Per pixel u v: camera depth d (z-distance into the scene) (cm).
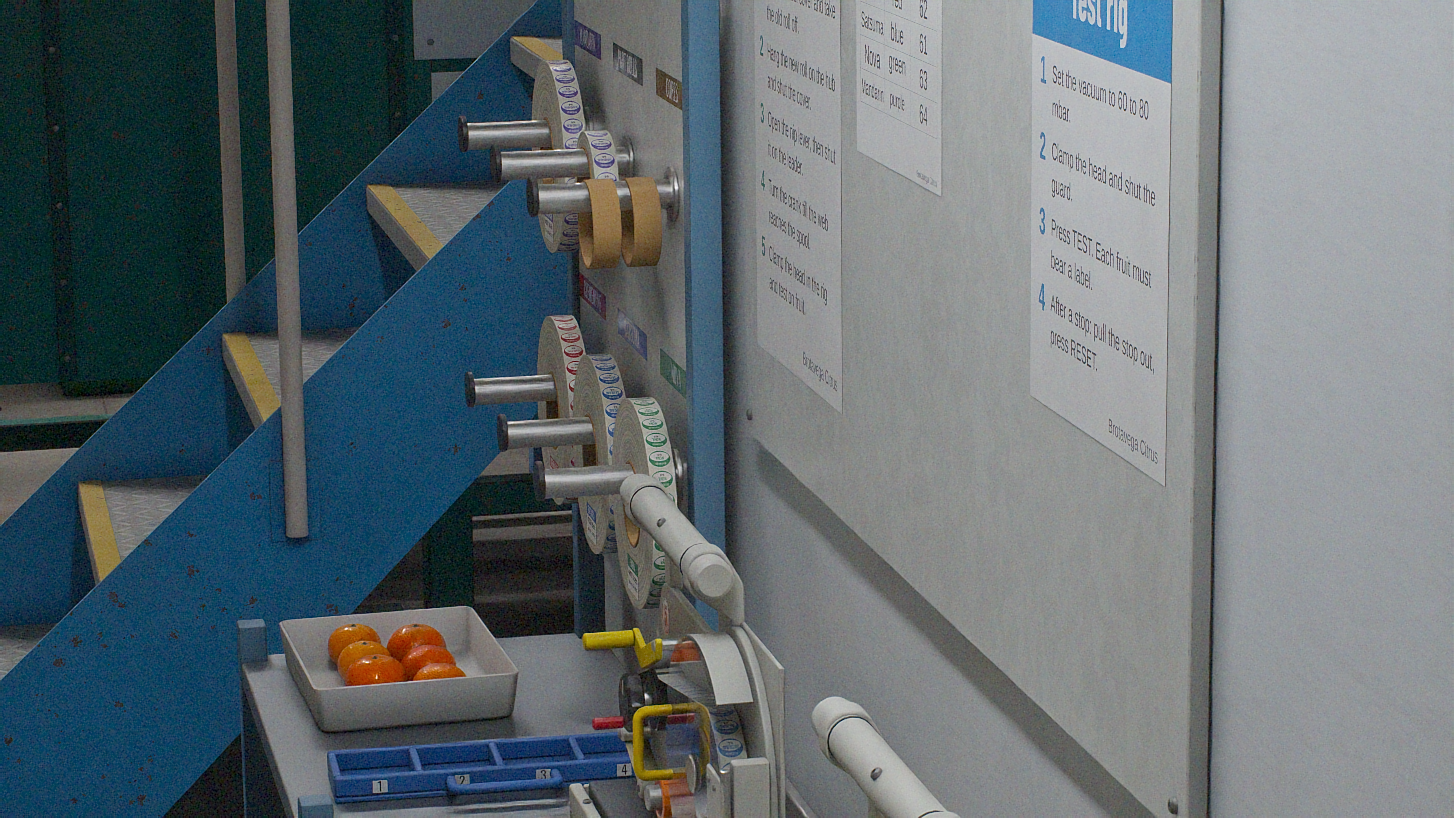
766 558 332.3
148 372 623.1
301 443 440.7
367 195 507.4
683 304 341.2
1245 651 211.1
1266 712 208.4
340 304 512.0
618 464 353.6
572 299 395.3
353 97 621.0
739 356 338.5
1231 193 209.1
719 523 338.7
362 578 448.4
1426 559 184.6
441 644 388.1
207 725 448.0
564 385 381.2
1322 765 200.3
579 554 401.3
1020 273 244.7
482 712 373.4
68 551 510.8
